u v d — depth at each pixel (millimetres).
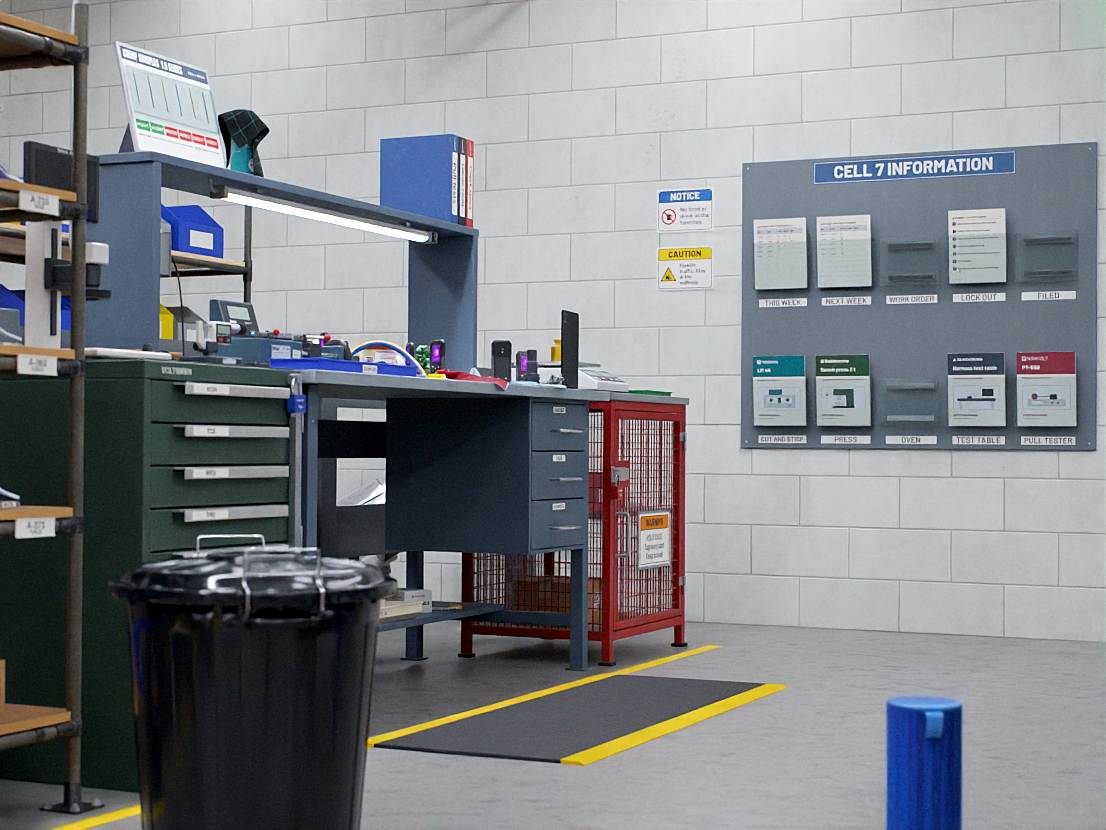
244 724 2910
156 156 4620
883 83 7316
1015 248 7077
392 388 4793
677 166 7676
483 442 5637
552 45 7925
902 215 7263
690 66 7659
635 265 7747
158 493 3875
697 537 7611
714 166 7607
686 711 4987
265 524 4239
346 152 8346
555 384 5760
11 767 3959
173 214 6923
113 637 3852
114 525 3856
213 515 3995
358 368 4627
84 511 3889
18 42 3500
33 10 9111
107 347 4664
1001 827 3536
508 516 5598
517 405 5591
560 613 5992
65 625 3905
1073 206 6989
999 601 7092
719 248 7592
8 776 3962
